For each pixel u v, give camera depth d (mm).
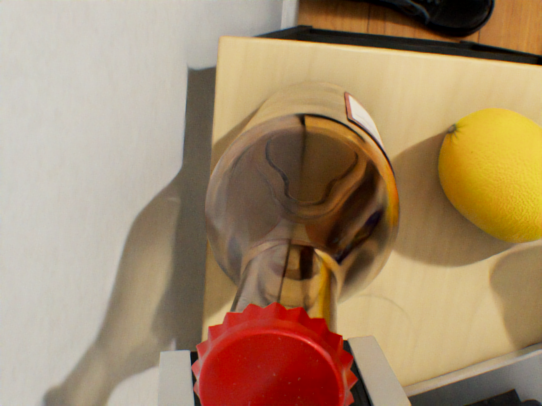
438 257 380
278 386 125
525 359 379
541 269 375
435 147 364
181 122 396
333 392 124
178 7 356
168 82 353
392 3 1143
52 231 214
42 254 208
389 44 734
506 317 385
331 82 360
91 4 227
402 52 353
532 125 314
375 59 355
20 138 184
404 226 377
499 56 725
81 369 256
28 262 198
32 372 207
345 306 393
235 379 125
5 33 167
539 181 306
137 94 297
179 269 436
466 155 313
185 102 401
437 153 364
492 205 313
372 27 1192
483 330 389
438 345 394
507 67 348
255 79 364
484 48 988
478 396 388
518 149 304
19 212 188
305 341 122
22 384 200
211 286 398
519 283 379
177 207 410
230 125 372
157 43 321
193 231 473
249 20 663
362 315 394
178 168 401
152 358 380
